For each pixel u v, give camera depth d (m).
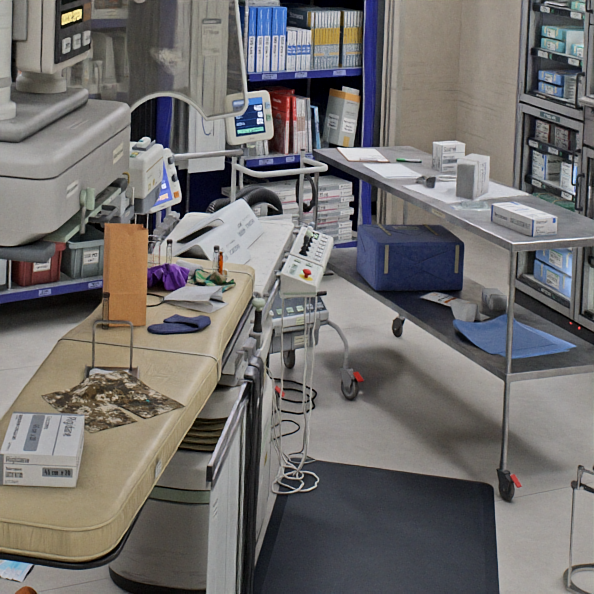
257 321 4.411
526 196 6.181
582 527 5.218
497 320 5.991
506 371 5.396
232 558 3.911
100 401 3.535
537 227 5.456
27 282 7.119
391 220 9.576
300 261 5.259
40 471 3.035
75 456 3.035
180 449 4.520
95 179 2.605
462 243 6.454
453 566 4.836
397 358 6.986
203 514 4.476
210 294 4.334
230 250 5.162
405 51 9.543
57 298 7.679
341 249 7.105
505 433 5.411
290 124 8.080
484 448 5.912
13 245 2.336
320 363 6.855
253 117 6.066
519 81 7.765
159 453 3.291
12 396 6.221
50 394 3.569
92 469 3.138
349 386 6.368
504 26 9.276
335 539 4.990
